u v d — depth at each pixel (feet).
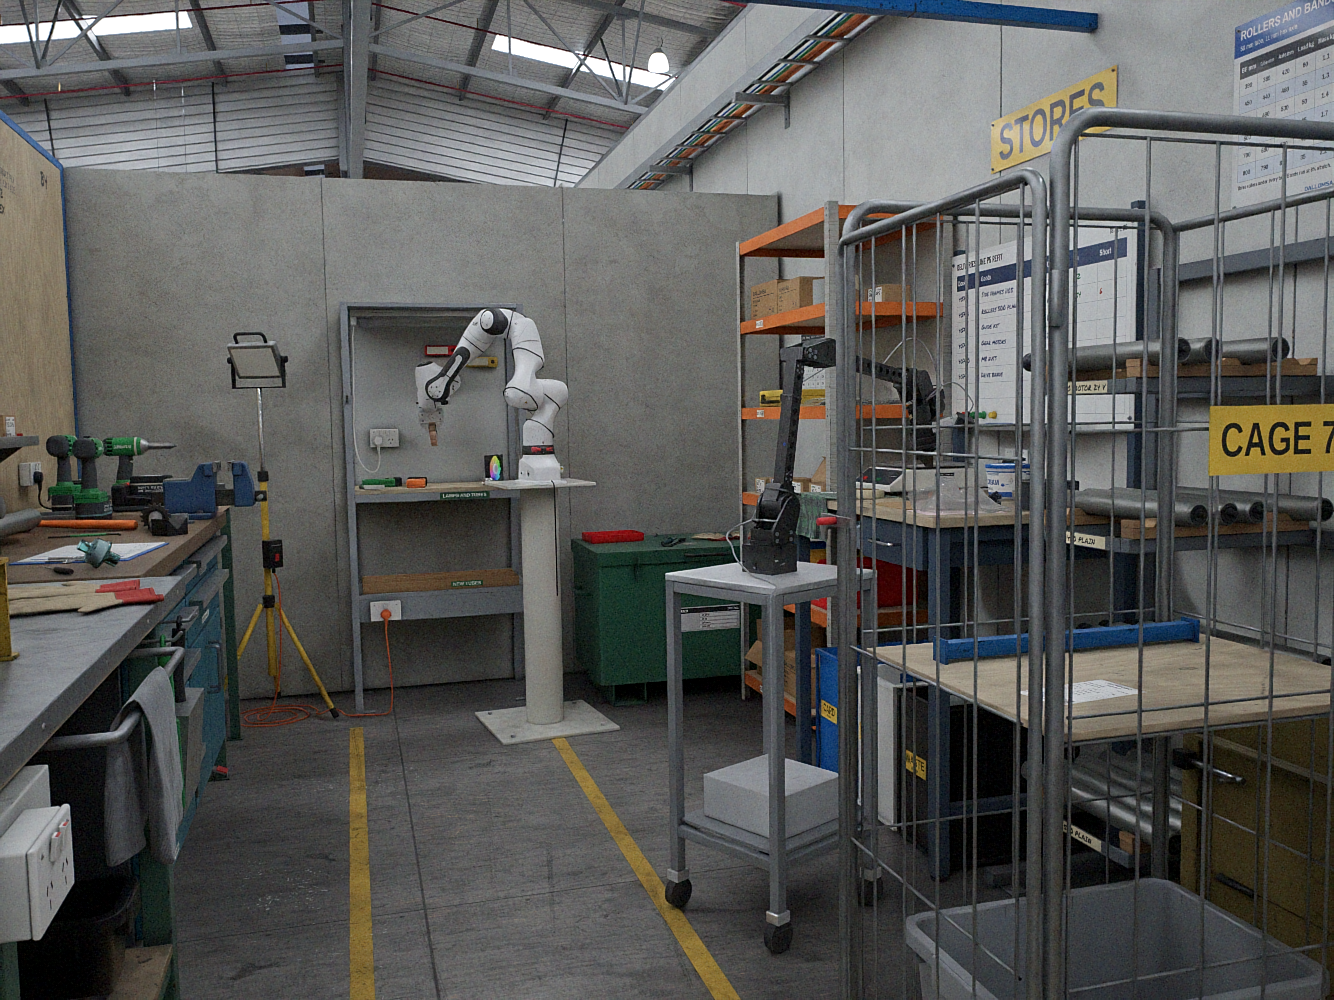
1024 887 9.052
